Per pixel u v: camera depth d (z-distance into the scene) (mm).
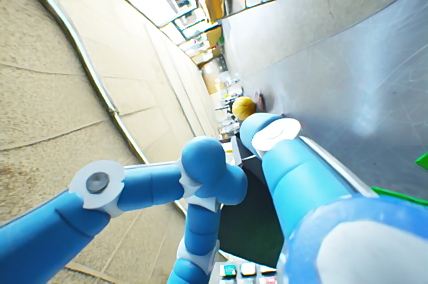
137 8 2521
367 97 94
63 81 866
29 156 581
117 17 1791
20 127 582
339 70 116
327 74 137
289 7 1088
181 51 6143
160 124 2349
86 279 624
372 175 107
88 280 629
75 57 1004
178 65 4801
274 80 306
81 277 610
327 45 118
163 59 3455
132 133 1607
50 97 749
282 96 295
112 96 1427
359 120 111
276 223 340
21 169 546
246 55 3493
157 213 1544
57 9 866
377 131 93
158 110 2432
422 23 57
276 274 1113
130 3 2270
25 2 776
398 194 84
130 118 1649
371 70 82
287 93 264
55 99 783
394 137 79
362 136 112
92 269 662
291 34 1288
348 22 632
